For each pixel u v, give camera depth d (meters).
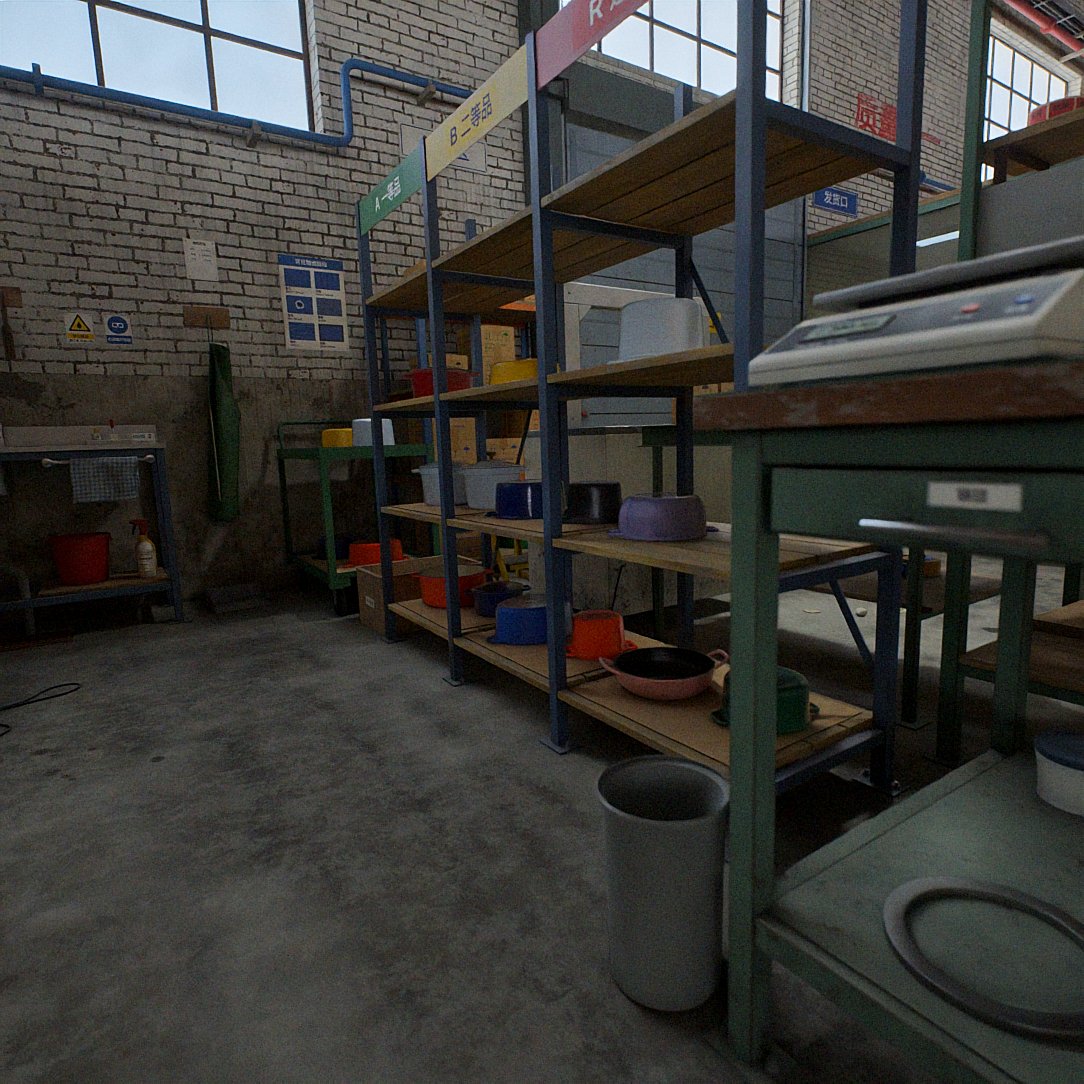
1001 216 1.410
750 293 1.113
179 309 3.528
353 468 4.119
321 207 3.861
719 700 1.645
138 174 3.369
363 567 3.103
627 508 1.643
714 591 3.013
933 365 0.598
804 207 6.027
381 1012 0.971
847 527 0.644
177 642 2.896
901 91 1.323
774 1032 0.917
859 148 1.234
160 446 3.100
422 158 2.051
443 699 2.149
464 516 2.282
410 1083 0.862
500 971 1.039
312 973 1.048
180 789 1.633
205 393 3.633
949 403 0.543
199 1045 0.928
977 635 2.616
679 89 1.786
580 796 1.539
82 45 3.329
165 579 3.212
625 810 1.070
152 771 1.731
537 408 2.358
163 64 3.519
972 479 0.547
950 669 1.601
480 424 2.926
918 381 0.562
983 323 0.572
